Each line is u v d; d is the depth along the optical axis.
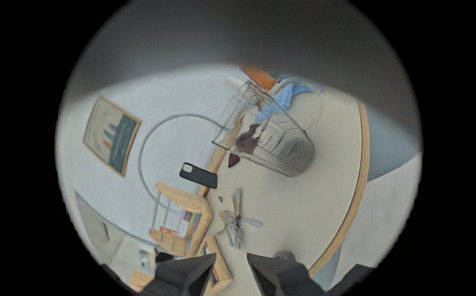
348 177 0.067
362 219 0.066
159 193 0.303
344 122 0.090
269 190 0.166
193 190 0.591
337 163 0.086
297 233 0.084
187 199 0.323
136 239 0.320
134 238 0.313
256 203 0.175
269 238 0.109
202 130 0.607
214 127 0.638
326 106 0.124
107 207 0.248
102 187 0.253
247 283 0.065
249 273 0.081
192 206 0.295
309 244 0.062
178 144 0.548
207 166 0.628
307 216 0.088
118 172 0.341
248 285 0.061
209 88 0.605
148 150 0.463
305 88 0.175
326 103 0.125
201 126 0.603
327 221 0.064
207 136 0.622
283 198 0.134
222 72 0.633
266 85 0.355
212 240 0.199
